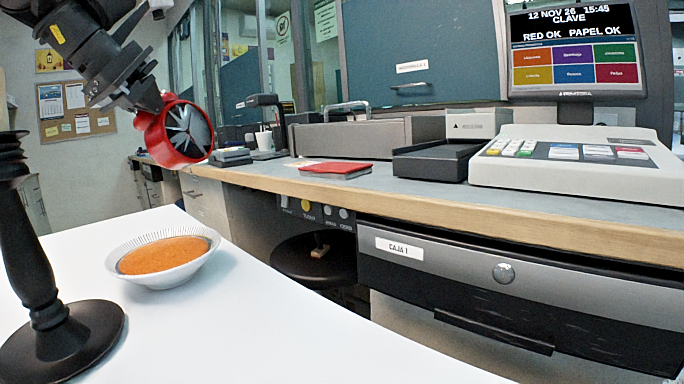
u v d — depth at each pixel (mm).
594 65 360
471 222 266
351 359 217
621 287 170
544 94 426
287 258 726
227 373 201
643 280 157
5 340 180
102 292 312
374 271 379
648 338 152
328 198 409
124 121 2623
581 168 241
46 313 183
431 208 296
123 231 568
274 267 701
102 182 2511
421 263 320
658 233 145
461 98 789
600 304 184
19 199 176
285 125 904
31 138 1910
